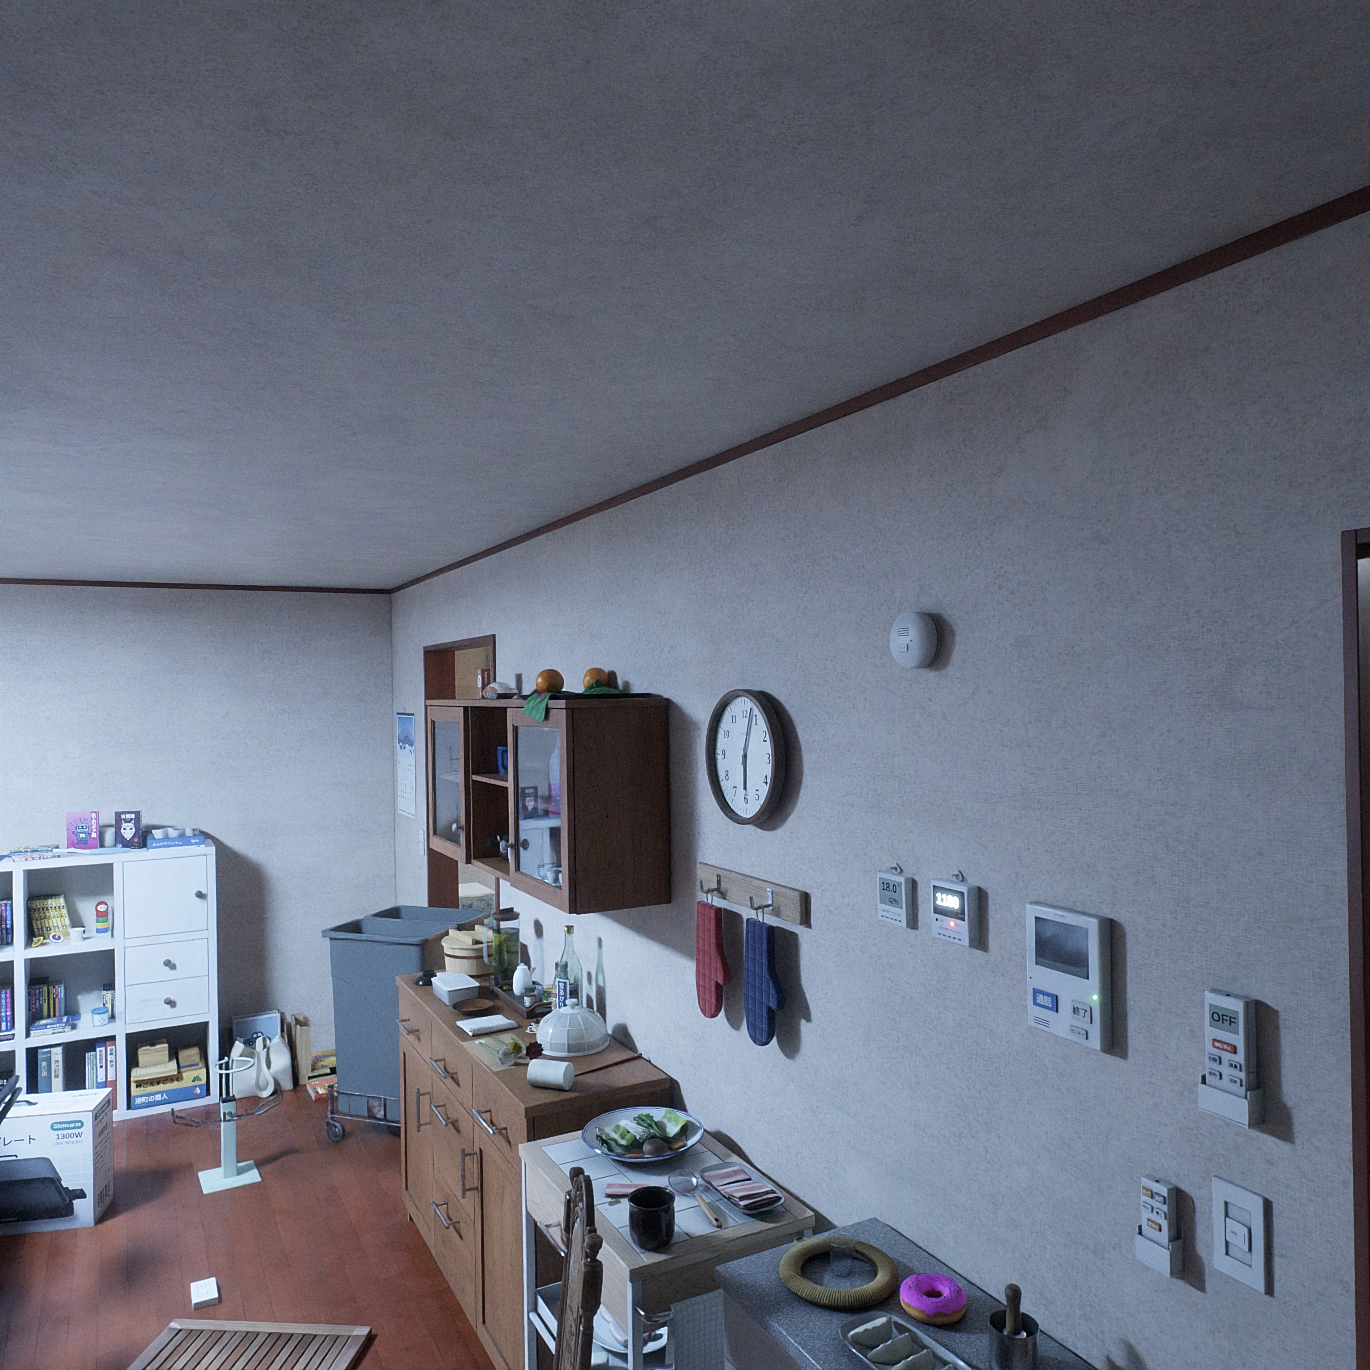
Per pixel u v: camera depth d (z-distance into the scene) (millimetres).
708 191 1162
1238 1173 1336
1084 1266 1554
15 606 4722
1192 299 1376
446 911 4769
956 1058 1789
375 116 1000
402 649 5297
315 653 5321
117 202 1164
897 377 1874
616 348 1689
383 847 5470
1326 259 1223
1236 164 1121
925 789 1849
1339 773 1218
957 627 1772
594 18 860
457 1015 3235
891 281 1429
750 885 2333
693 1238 2012
